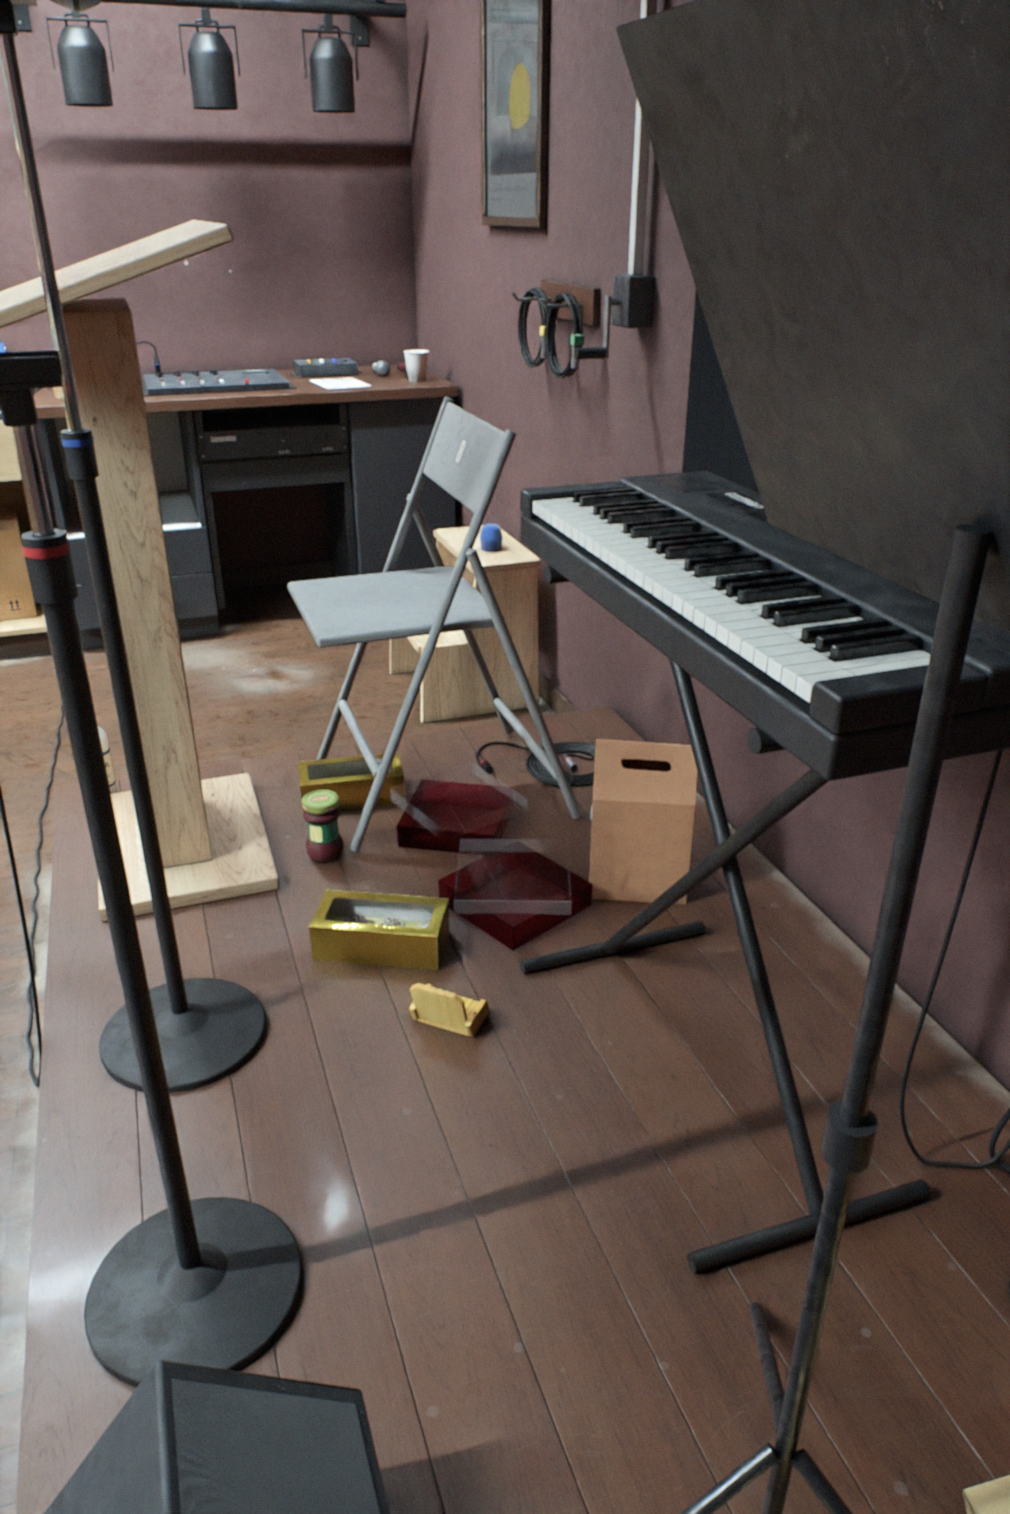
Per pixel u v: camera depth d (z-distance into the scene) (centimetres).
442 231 351.1
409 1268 129.8
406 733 302.7
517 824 223.1
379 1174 142.5
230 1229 132.0
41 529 84.4
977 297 46.4
